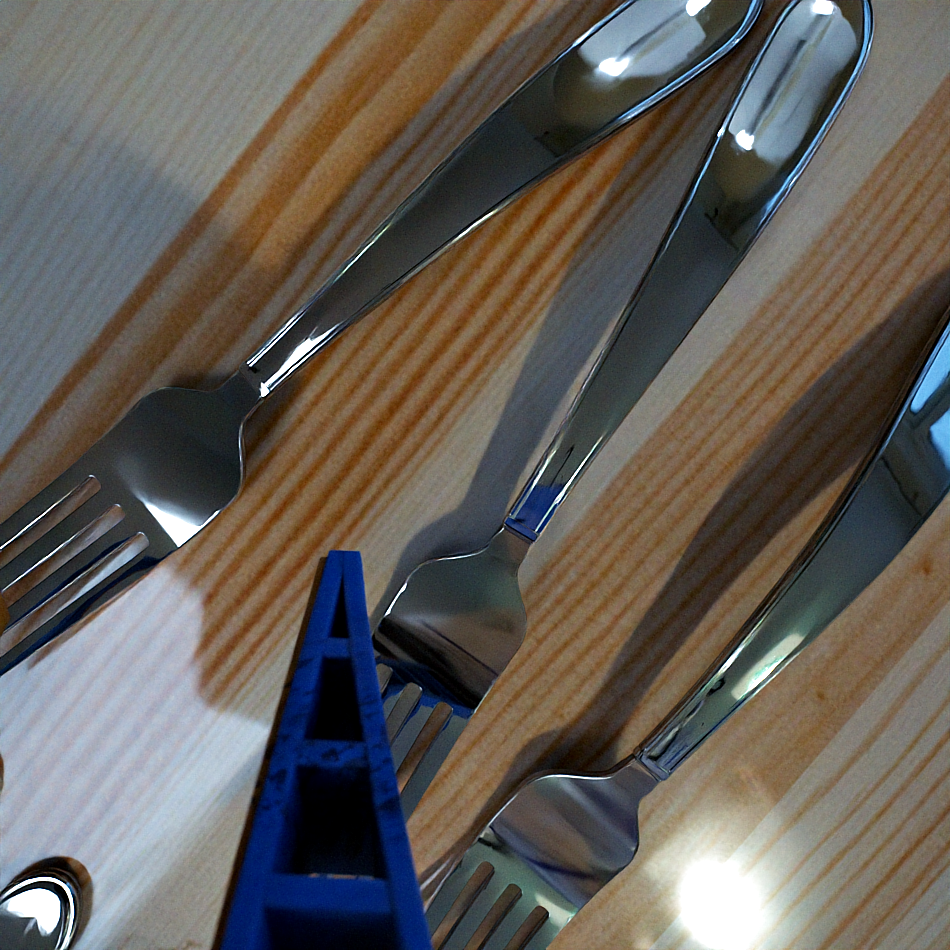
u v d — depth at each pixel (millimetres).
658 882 172
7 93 163
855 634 169
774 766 171
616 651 169
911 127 164
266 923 70
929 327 166
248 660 169
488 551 157
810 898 172
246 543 168
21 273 165
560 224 165
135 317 166
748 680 151
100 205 164
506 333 166
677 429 167
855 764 171
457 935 166
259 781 80
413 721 166
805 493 168
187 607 169
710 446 167
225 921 69
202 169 164
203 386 166
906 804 171
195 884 172
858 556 148
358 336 166
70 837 171
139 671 169
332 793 84
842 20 157
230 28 163
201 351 166
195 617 169
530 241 165
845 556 148
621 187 164
